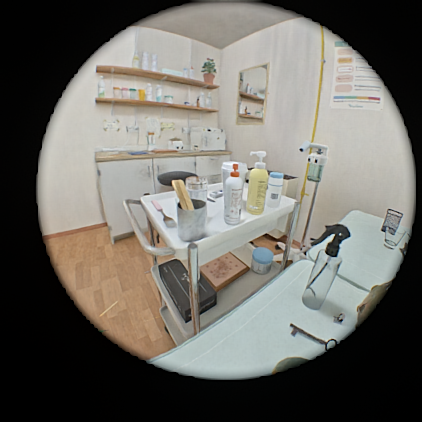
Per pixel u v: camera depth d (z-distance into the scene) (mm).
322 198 1415
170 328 691
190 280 351
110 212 1423
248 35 1679
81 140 1452
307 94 1353
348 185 1232
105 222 1799
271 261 688
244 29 1562
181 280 573
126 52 1445
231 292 611
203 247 364
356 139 1133
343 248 579
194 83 1900
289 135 1563
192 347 276
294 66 1383
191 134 2079
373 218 821
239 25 1491
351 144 1167
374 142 1041
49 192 1361
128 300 989
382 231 679
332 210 1360
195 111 2129
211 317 511
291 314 342
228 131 2237
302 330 295
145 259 1375
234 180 438
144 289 1090
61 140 1331
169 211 537
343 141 1208
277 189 581
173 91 1880
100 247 1450
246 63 1794
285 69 1456
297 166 1554
